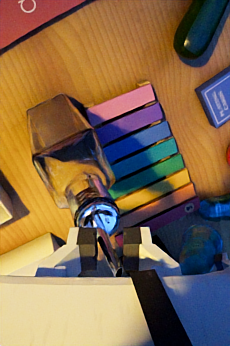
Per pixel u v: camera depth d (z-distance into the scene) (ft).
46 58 1.249
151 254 0.488
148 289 0.379
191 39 1.201
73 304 0.369
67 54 1.266
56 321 0.347
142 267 0.525
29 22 1.139
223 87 1.454
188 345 0.284
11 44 1.189
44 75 1.275
